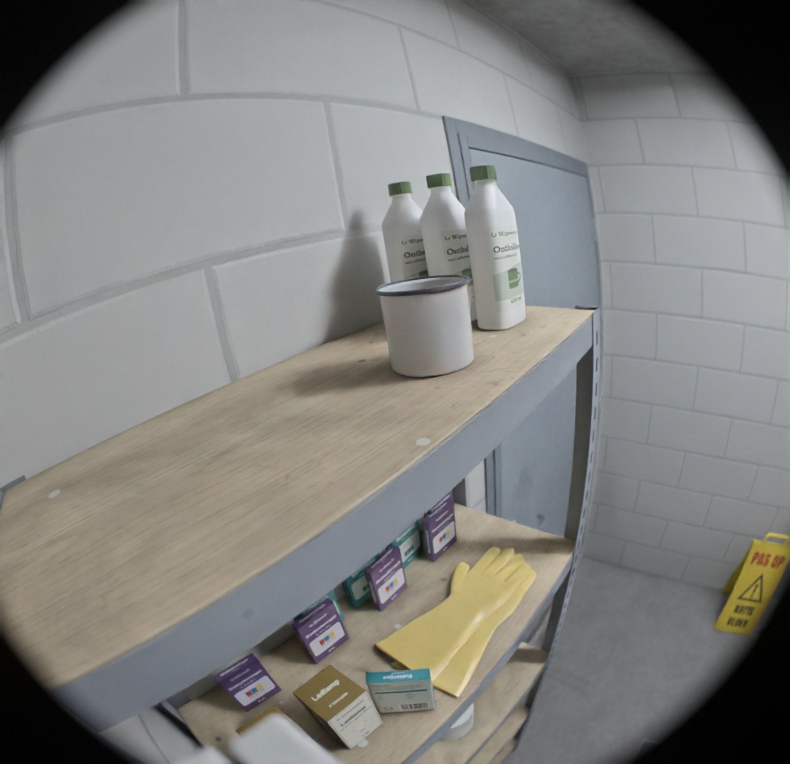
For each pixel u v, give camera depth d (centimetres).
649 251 139.4
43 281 28.8
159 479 26.7
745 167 90.9
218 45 35.4
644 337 154.9
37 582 15.5
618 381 171.1
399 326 36.5
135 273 36.5
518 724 90.8
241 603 16.6
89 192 30.5
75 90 24.9
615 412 177.0
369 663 50.7
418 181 65.8
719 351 129.7
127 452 31.9
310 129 48.7
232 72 38.2
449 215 47.9
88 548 19.1
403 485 24.1
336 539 20.7
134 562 18.1
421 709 41.3
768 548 110.4
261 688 43.8
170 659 13.7
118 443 34.1
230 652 16.2
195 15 31.3
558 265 114.3
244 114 41.3
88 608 14.3
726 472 139.0
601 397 177.1
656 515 173.8
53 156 26.0
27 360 28.7
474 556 69.2
